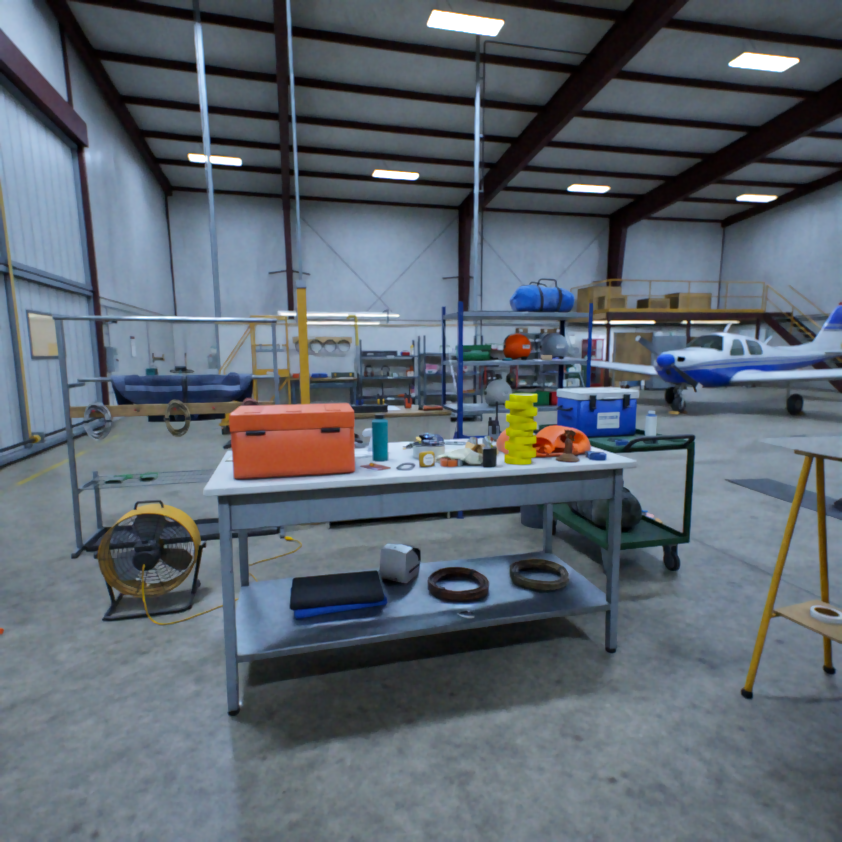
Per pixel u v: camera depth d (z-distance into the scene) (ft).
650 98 41.015
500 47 34.482
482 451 7.340
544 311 14.969
